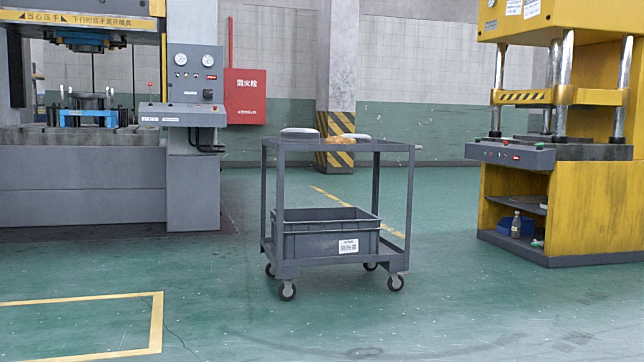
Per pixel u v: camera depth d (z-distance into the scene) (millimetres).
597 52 3846
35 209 4189
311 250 2748
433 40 9515
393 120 9505
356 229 2791
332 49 7956
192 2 3959
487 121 10069
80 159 4234
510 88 10115
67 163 4210
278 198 2584
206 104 3997
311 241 2741
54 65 7813
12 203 4136
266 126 8853
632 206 3569
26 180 4142
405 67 9430
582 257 3505
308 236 2732
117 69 8068
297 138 2731
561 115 3352
